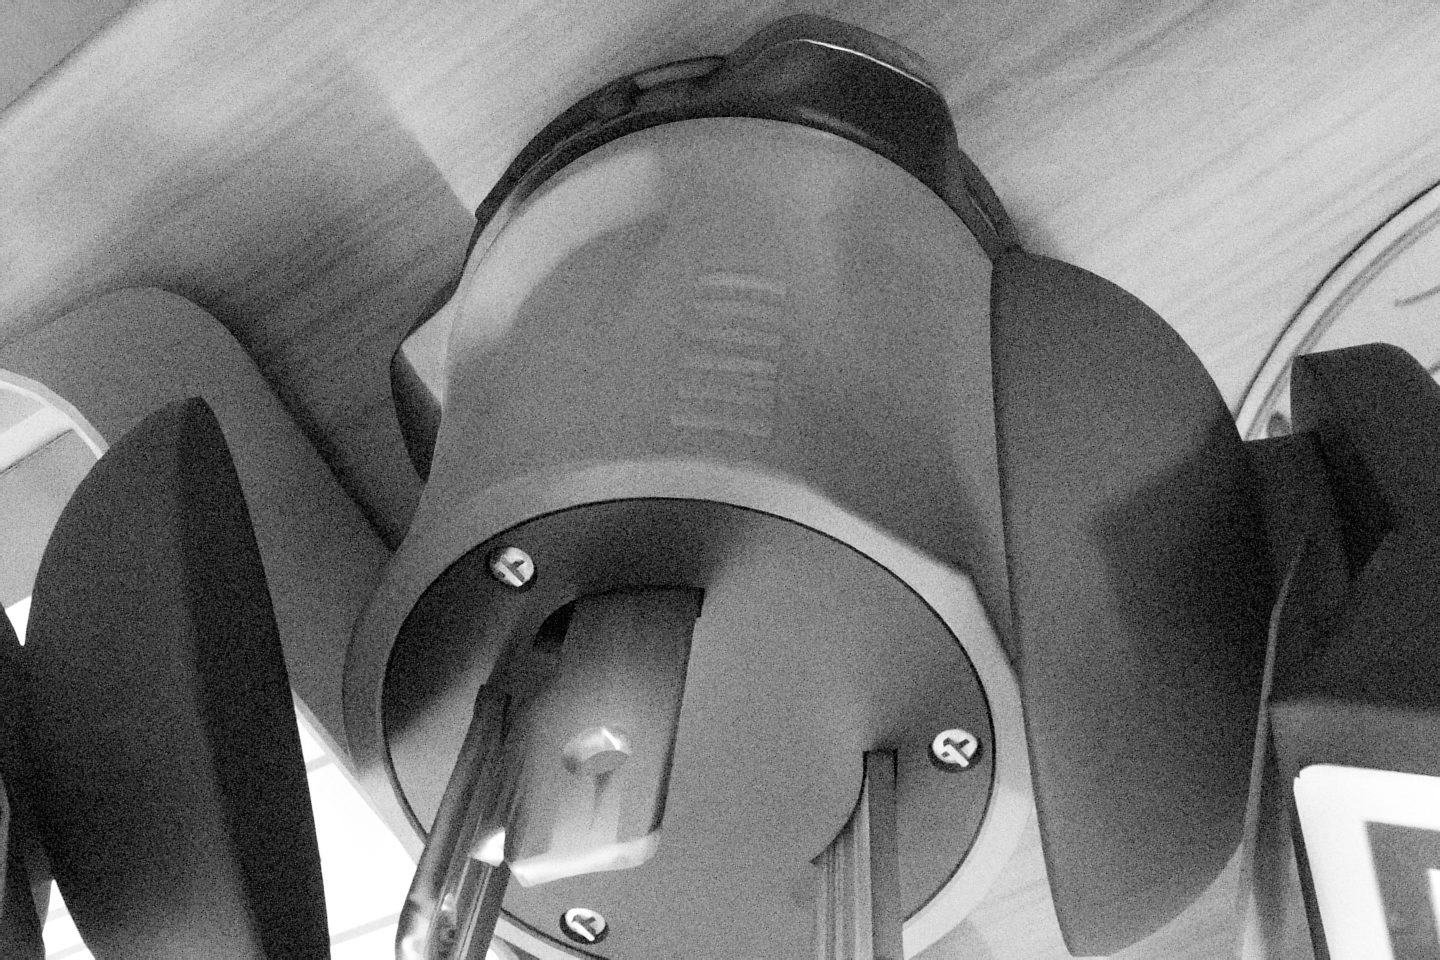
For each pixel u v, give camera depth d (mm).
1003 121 141
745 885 83
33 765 59
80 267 163
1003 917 161
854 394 92
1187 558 55
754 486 77
